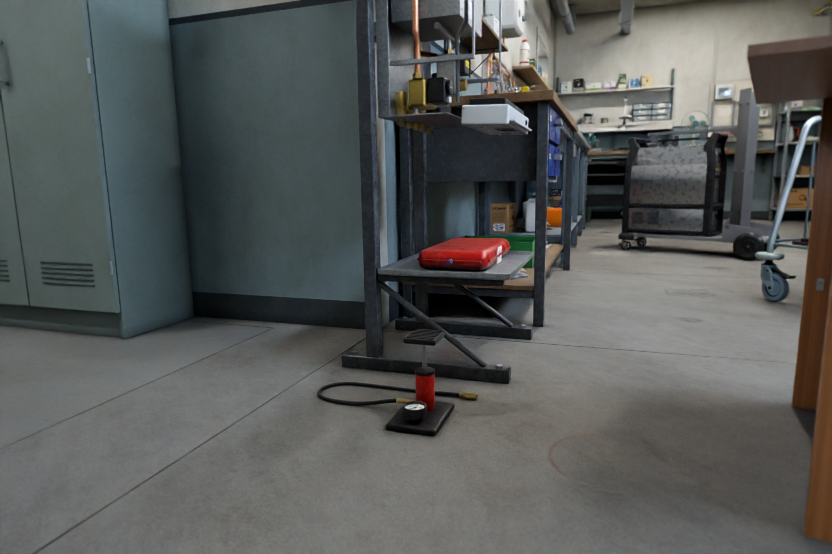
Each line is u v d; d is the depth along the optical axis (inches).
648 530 35.62
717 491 39.89
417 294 82.84
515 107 65.66
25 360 73.03
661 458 44.70
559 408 54.78
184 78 88.78
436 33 68.54
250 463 45.06
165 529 36.60
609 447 46.68
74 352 76.18
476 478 42.19
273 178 86.39
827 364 32.80
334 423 52.27
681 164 159.71
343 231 83.88
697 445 46.76
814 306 52.05
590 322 87.24
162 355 74.14
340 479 42.39
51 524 37.36
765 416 52.14
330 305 86.75
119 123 79.85
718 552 33.42
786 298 101.73
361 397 58.47
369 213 63.61
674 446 46.65
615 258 155.96
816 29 263.39
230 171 88.79
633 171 169.20
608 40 293.54
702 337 78.05
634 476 42.08
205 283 94.13
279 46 82.36
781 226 243.86
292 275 88.15
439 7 61.24
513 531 35.76
